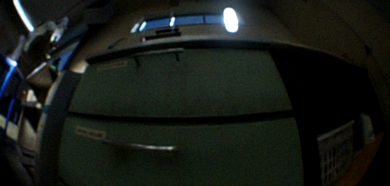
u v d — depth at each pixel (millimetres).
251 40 340
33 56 1857
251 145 215
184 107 266
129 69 337
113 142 188
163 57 350
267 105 255
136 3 2004
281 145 206
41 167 187
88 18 1413
